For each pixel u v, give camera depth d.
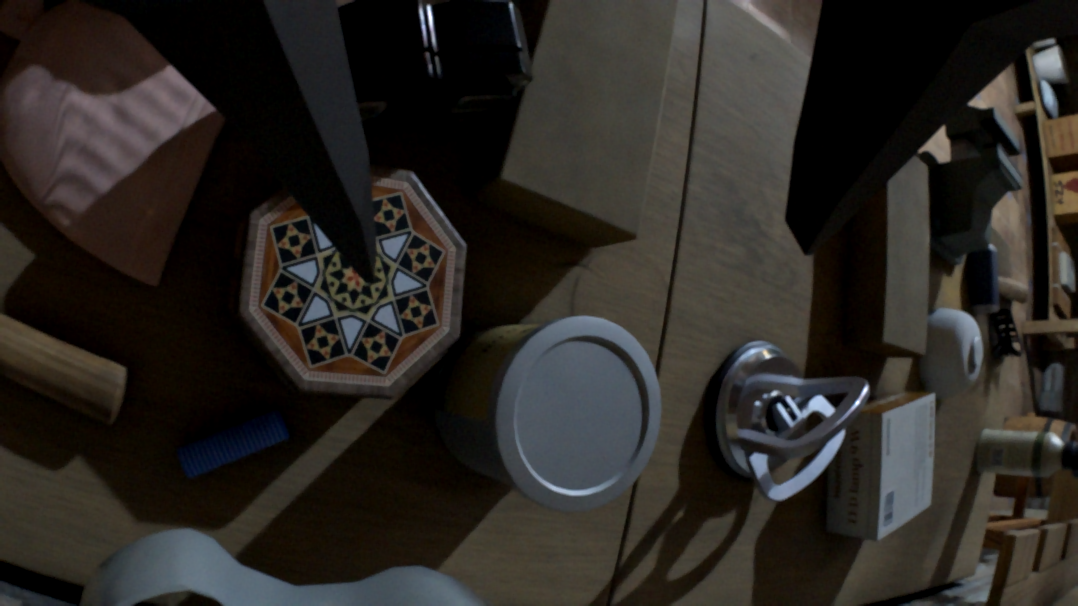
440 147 0.399
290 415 0.346
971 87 0.078
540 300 0.429
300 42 0.070
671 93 0.498
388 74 0.286
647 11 0.426
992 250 0.751
